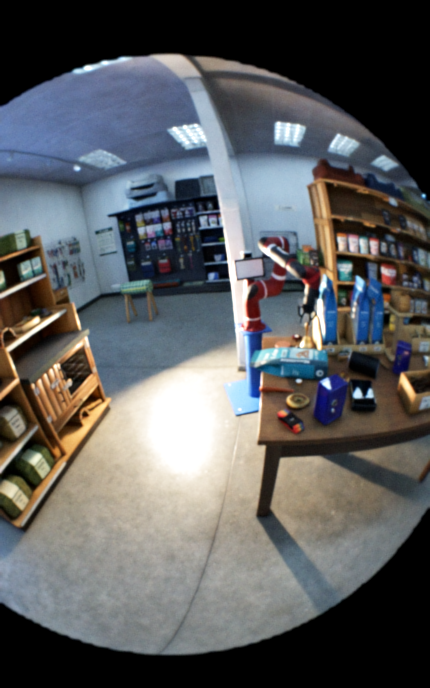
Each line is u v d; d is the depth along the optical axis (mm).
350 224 2572
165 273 6317
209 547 1243
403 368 1086
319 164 2181
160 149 4206
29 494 1532
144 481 1800
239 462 1811
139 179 5372
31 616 542
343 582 628
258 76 1121
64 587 970
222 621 709
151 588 1013
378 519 941
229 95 1944
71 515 1548
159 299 5886
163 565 1166
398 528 719
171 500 1618
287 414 1101
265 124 2824
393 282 2390
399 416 874
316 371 1284
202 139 3803
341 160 3571
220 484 1670
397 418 870
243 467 1761
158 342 3882
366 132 1340
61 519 1511
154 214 5493
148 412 2523
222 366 3027
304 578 837
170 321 4553
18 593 778
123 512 1565
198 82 1413
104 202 5850
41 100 1301
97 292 6918
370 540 827
